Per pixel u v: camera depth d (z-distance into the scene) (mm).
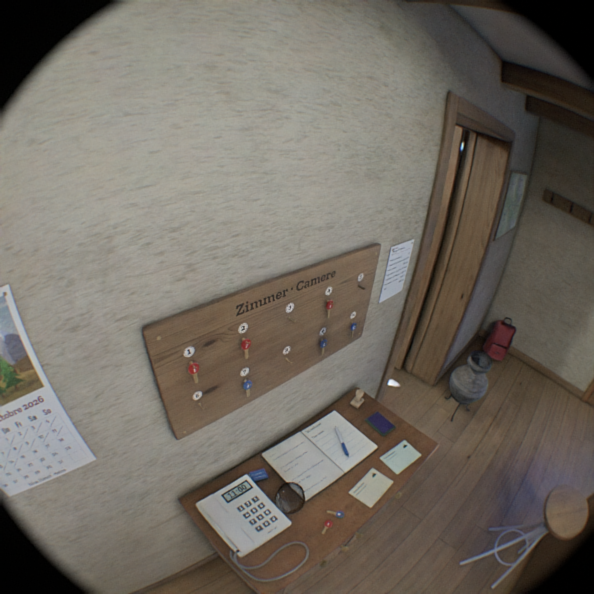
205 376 691
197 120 436
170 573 1108
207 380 701
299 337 872
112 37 257
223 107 453
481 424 2289
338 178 722
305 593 1214
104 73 288
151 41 303
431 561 1369
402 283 1212
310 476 966
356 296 980
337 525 836
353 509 887
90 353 484
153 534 856
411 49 651
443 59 759
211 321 635
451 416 2365
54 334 417
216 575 1246
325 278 831
